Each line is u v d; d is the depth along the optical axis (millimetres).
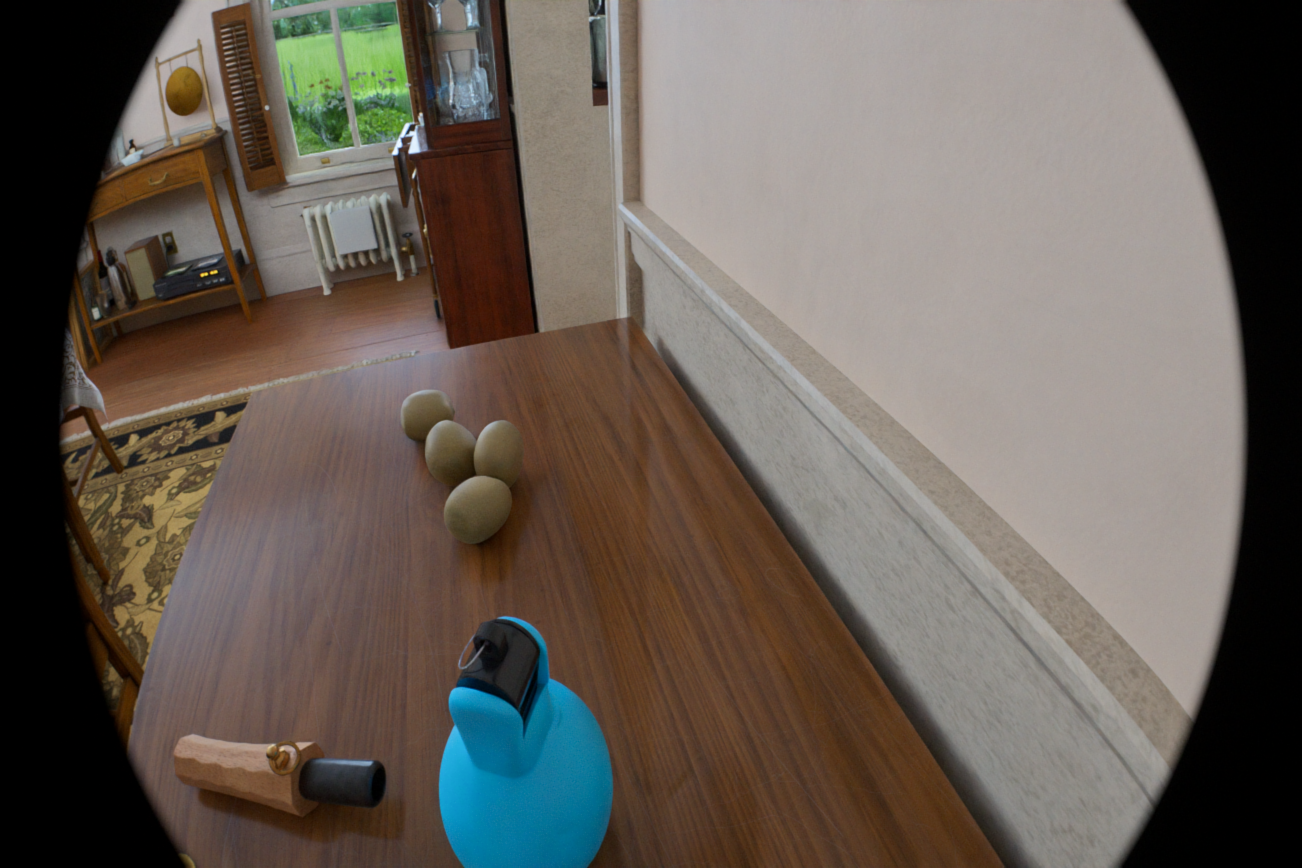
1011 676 231
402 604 357
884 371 305
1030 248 205
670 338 650
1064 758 205
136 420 1953
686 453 482
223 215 2661
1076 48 166
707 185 483
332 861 235
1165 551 167
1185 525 158
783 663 324
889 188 275
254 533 405
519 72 1479
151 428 1906
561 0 1427
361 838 245
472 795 190
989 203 219
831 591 398
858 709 300
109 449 1624
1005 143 205
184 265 2529
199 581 365
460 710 169
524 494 442
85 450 1792
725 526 413
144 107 2226
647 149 615
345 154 2894
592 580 374
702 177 490
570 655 329
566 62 1511
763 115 376
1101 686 174
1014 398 225
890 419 303
